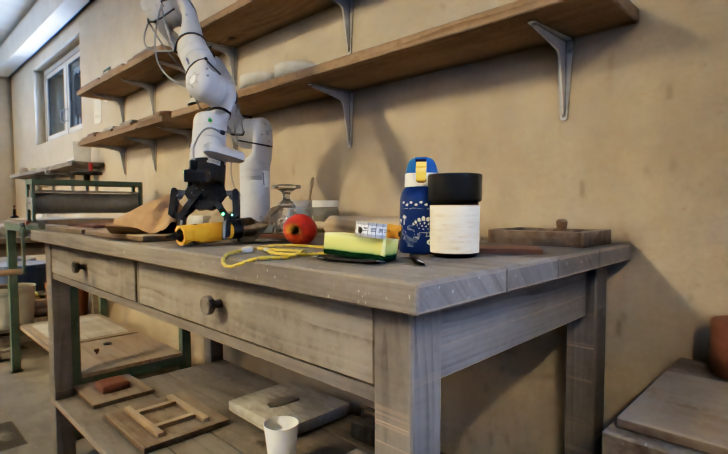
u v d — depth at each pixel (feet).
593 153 3.505
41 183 7.375
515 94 3.909
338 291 1.908
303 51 5.756
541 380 3.840
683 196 3.128
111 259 4.073
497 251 2.643
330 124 5.469
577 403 3.292
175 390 5.813
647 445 1.988
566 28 3.365
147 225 3.947
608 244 3.219
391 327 1.873
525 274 2.194
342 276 1.889
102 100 10.664
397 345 1.855
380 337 1.916
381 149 4.944
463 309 2.169
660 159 3.211
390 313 1.874
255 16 5.641
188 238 3.129
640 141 3.290
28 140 15.649
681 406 2.244
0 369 9.054
